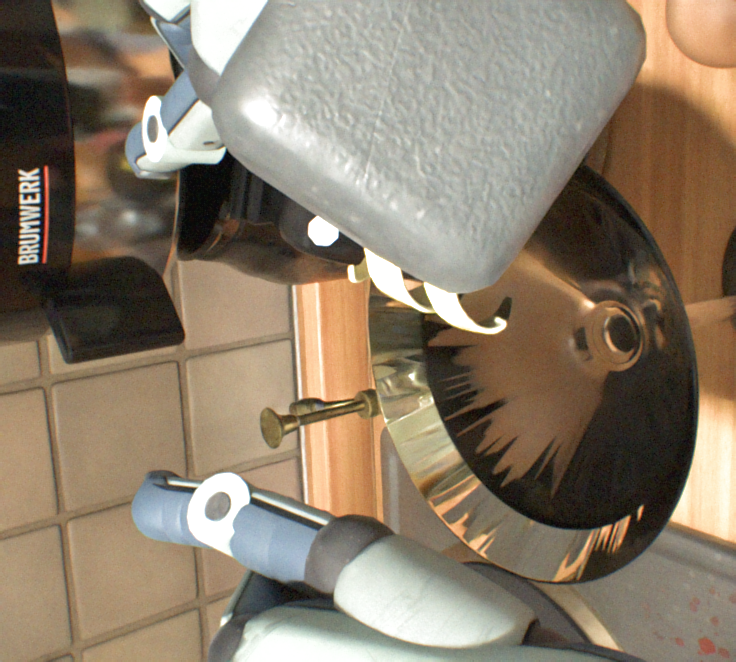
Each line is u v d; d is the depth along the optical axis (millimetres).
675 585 412
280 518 171
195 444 535
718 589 395
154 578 530
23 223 266
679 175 384
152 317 303
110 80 273
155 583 531
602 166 409
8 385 467
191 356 528
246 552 172
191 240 359
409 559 154
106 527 508
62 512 493
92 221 281
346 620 150
